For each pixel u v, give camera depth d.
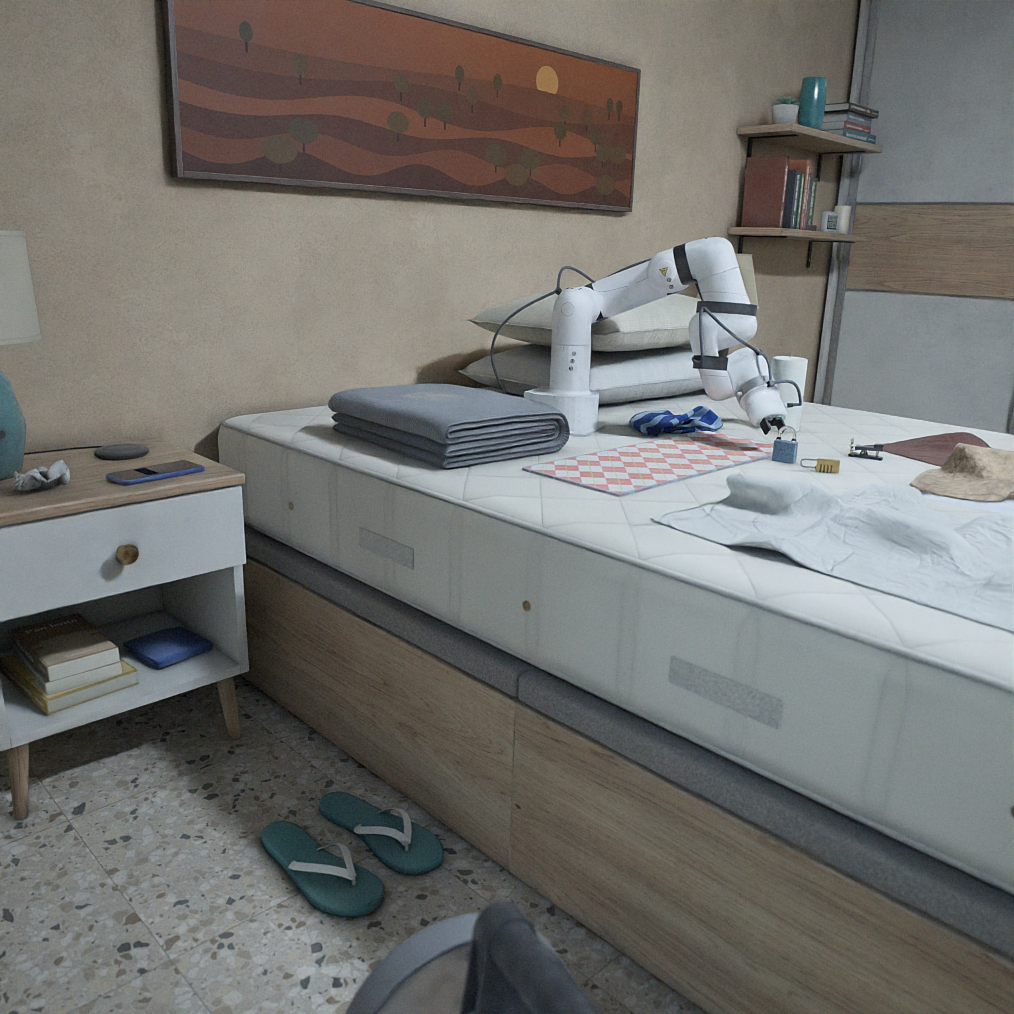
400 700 1.482
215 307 1.827
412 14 1.953
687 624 1.027
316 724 1.718
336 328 2.044
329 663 1.636
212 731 1.719
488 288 2.342
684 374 2.188
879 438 1.817
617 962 1.184
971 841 0.824
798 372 1.807
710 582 1.013
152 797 1.505
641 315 1.986
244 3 1.691
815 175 3.379
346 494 1.510
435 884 1.323
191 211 1.744
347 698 1.611
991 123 3.101
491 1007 0.676
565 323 1.715
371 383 2.149
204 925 1.224
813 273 3.537
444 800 1.441
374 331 2.120
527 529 1.209
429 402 1.558
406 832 1.381
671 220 2.819
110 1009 1.078
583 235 2.550
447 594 1.353
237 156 1.756
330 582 1.581
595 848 1.195
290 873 1.322
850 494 1.310
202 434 1.872
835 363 3.699
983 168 3.149
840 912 0.930
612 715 1.144
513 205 2.336
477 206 2.251
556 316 1.723
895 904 0.882
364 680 1.555
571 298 1.702
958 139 3.191
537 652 1.230
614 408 2.063
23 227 1.541
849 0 3.271
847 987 0.940
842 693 0.897
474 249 2.278
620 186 2.572
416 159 2.056
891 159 3.378
